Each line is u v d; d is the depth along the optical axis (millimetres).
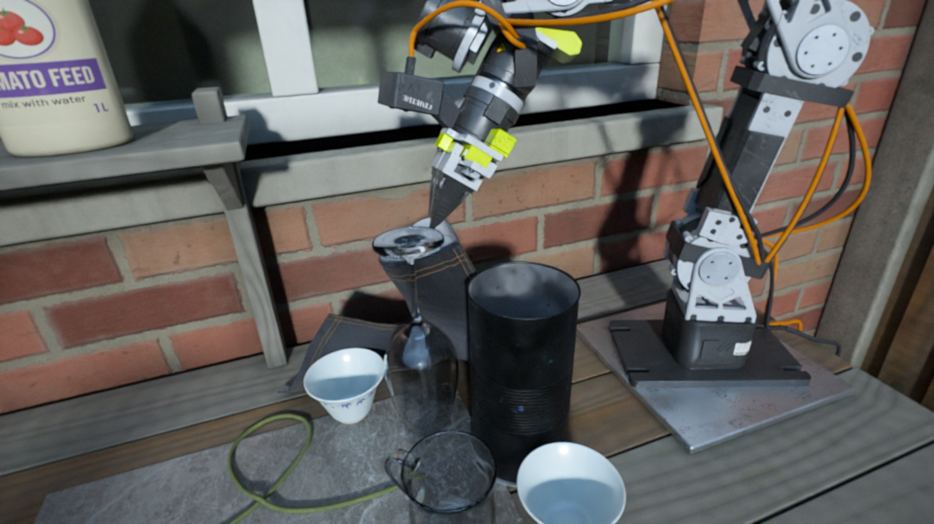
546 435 456
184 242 609
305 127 679
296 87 655
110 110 423
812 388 572
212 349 679
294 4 616
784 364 596
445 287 488
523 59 473
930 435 518
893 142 969
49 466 528
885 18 866
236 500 480
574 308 414
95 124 416
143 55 1730
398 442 537
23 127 398
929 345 1010
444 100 483
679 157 831
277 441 545
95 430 572
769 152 481
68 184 538
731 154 498
